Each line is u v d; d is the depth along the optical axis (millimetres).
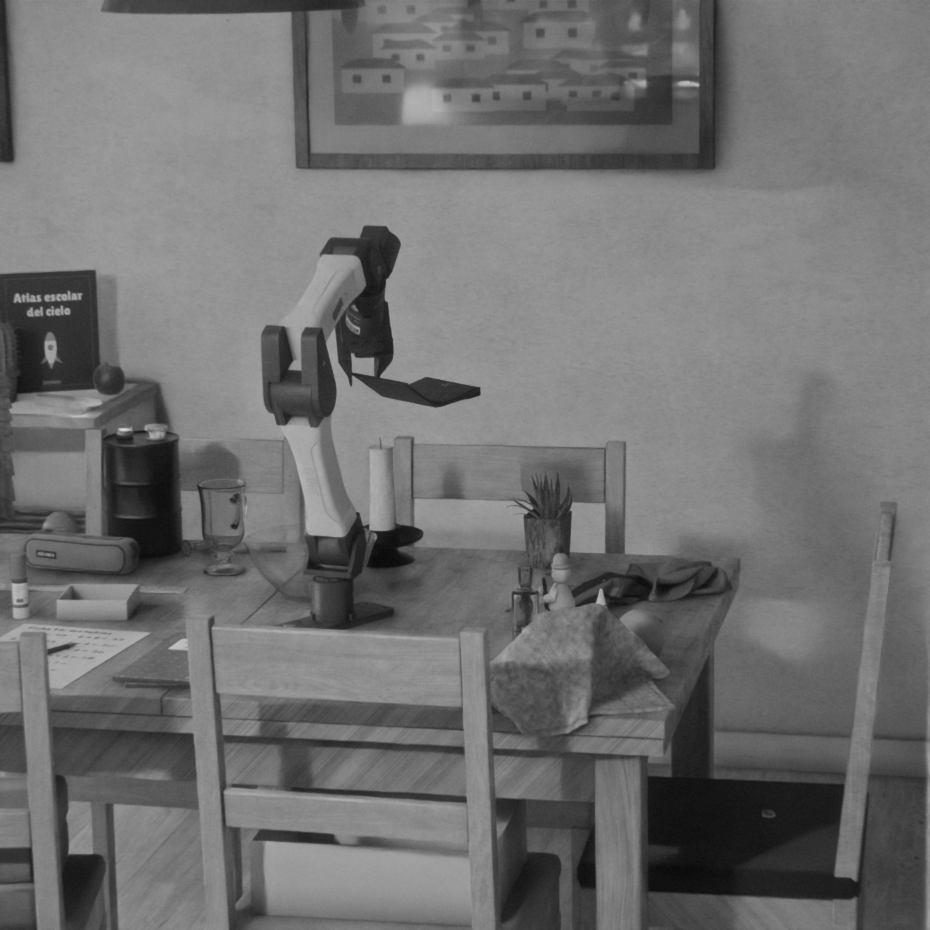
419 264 5782
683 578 4200
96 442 4774
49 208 5936
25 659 3445
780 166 5579
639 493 5777
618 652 3678
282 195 5818
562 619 3626
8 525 6023
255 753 3747
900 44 5481
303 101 5742
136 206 5893
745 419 5697
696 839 3952
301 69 5730
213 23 5777
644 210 5657
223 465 4724
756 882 3826
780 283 5625
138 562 4465
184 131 5837
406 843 3905
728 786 4182
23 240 5964
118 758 3793
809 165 5566
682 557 4427
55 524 4577
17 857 3601
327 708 3659
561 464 4594
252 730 3690
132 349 5959
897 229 5553
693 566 4248
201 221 5868
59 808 3760
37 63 5878
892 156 5527
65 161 5908
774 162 5580
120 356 5968
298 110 5749
